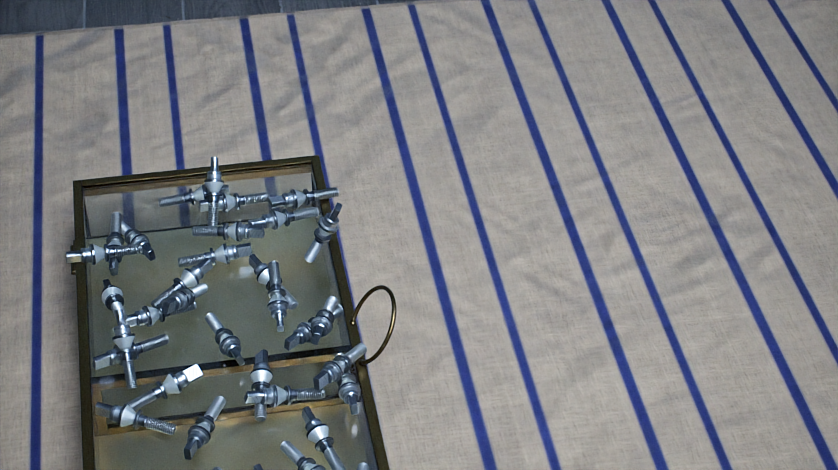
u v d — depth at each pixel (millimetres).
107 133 929
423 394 777
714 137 942
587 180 907
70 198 883
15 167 903
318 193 809
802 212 891
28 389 772
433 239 865
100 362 713
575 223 878
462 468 741
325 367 702
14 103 949
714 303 832
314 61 990
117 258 769
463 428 760
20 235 858
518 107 959
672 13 1043
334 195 812
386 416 765
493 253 857
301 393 701
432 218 878
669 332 814
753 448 756
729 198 898
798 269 854
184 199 805
